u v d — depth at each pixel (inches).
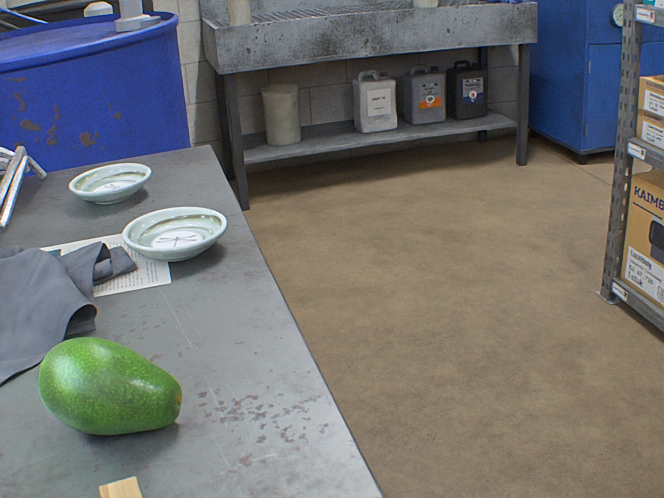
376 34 115.29
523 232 107.55
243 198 121.24
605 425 65.81
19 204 30.82
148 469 14.85
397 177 132.71
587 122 128.83
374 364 78.79
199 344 19.43
